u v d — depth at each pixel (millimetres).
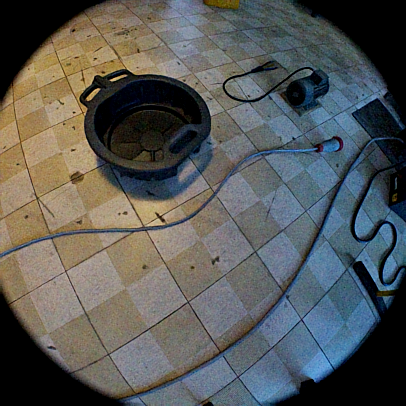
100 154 597
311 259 739
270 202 801
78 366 504
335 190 874
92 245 646
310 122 1010
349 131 1044
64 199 685
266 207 790
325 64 1281
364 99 1211
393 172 998
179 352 569
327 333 644
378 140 1060
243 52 1155
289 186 842
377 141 1054
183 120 872
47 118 793
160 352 562
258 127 937
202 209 748
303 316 657
